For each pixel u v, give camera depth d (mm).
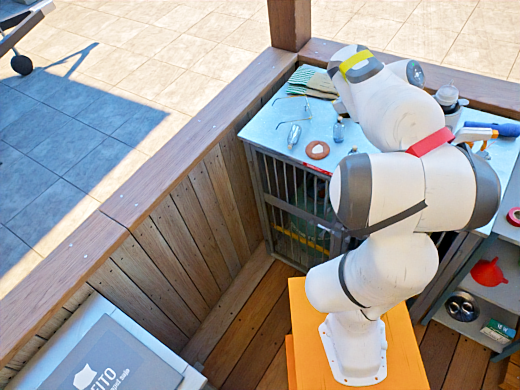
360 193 454
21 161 2919
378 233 485
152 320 1496
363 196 454
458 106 1092
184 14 4129
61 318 1066
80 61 3779
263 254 2133
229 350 1825
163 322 1579
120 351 960
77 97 3375
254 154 1421
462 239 1088
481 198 439
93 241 1111
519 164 1207
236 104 1429
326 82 1420
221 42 3650
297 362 989
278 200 1585
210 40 3711
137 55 3702
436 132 479
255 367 1760
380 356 914
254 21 3832
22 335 952
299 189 1903
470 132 923
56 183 2715
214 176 1460
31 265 2291
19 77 3733
